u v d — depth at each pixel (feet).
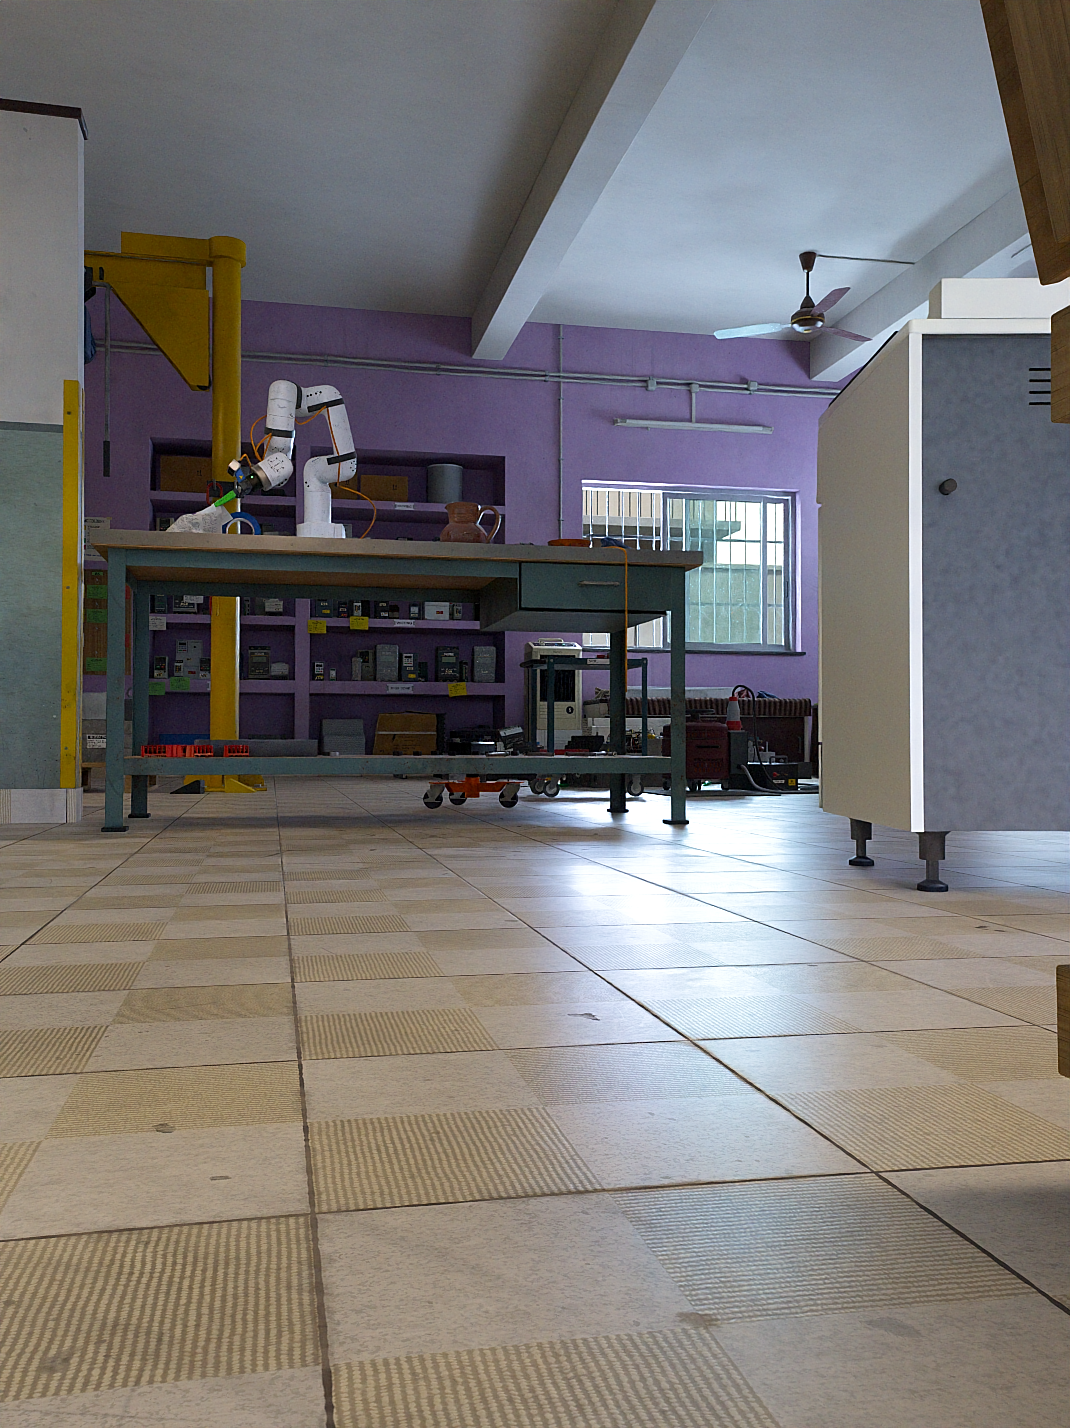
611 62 17.547
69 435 12.180
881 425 6.836
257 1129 2.492
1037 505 6.430
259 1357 1.579
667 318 29.781
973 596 6.414
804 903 6.010
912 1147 2.394
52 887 6.664
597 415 30.307
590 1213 2.049
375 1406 1.463
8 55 18.711
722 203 23.522
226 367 20.351
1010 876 7.295
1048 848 9.276
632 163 21.917
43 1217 2.044
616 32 17.308
